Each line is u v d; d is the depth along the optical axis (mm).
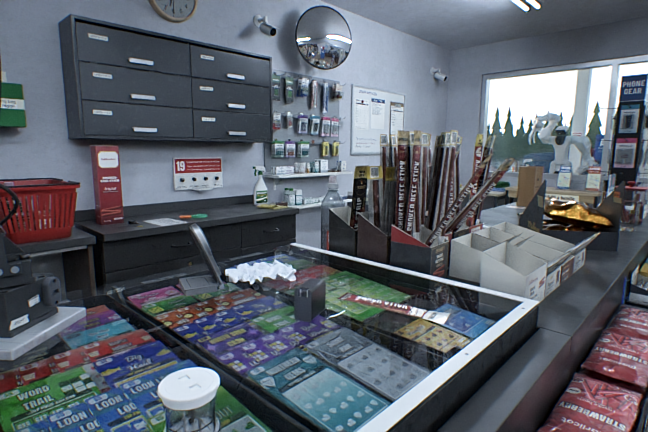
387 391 564
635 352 900
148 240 2010
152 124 2181
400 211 1029
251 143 2896
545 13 3481
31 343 578
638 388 804
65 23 1914
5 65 1864
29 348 574
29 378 578
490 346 611
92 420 484
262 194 2830
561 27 3872
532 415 647
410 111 4321
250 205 2805
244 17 2739
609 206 1430
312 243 3465
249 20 2769
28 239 1651
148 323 732
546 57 4099
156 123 2196
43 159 2010
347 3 3275
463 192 919
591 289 997
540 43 4123
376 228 1067
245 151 2866
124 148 2279
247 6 2746
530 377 608
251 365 614
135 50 2077
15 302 589
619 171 2138
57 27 1991
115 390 538
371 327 731
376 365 624
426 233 1077
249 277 880
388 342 687
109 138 2032
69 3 2015
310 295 668
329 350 656
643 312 1168
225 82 2470
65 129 2064
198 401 326
